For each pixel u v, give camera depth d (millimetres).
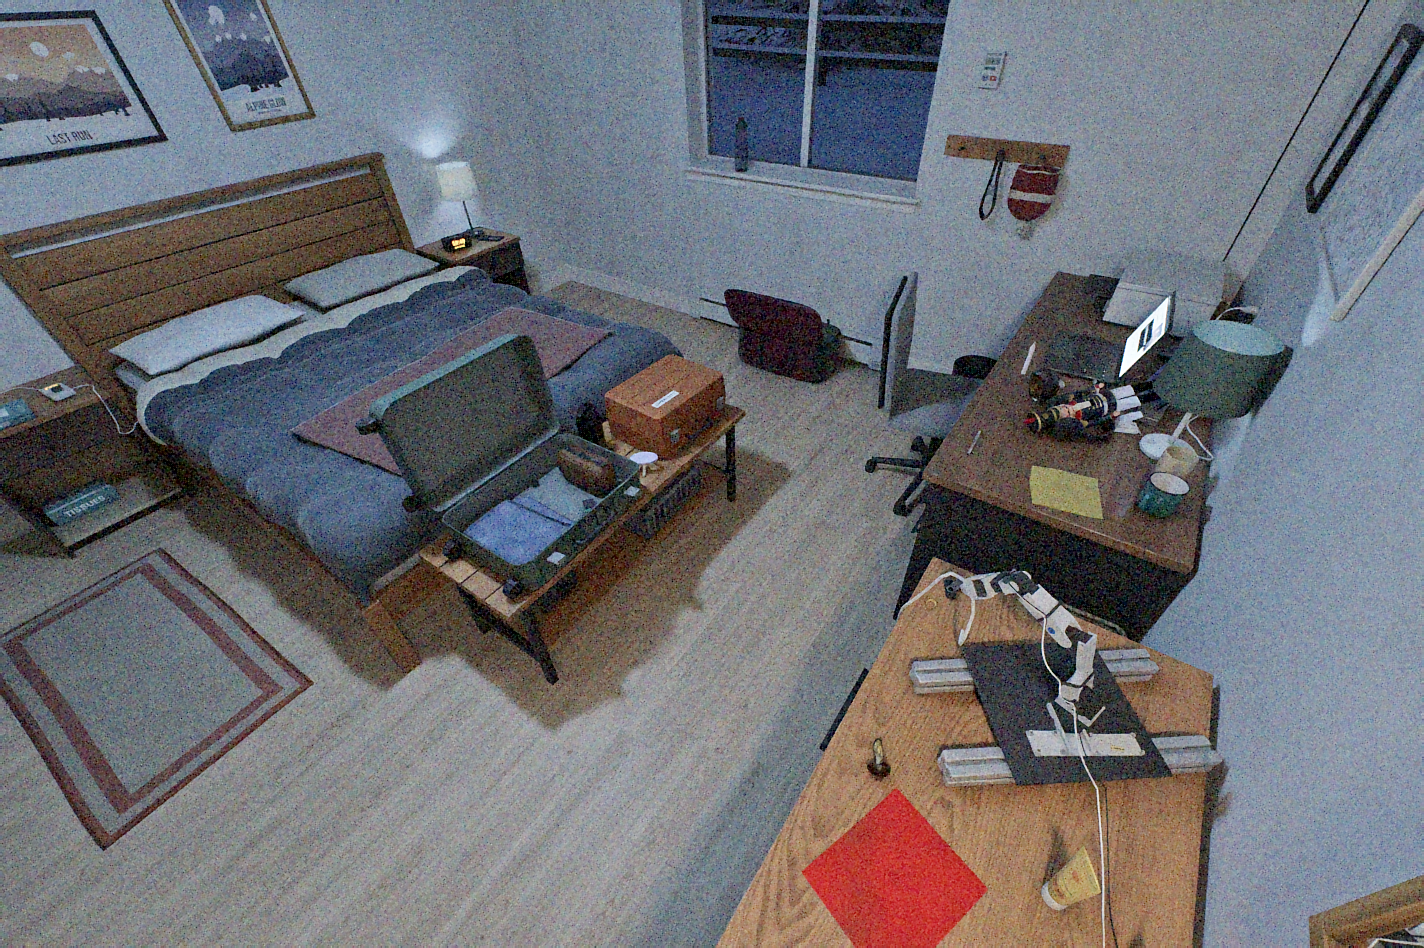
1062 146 2393
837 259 3264
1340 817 609
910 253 3013
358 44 2978
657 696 1946
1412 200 1043
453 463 1845
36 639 2187
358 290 2952
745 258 3611
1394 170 1219
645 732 1854
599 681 1994
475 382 1826
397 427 1660
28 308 2397
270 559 2467
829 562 2364
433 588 2007
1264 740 803
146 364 2404
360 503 1810
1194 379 1448
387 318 2809
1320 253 1428
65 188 2360
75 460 2658
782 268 3500
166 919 1516
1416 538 683
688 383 2181
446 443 1804
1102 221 2474
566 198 4200
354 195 3172
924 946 733
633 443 2190
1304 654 800
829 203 3109
